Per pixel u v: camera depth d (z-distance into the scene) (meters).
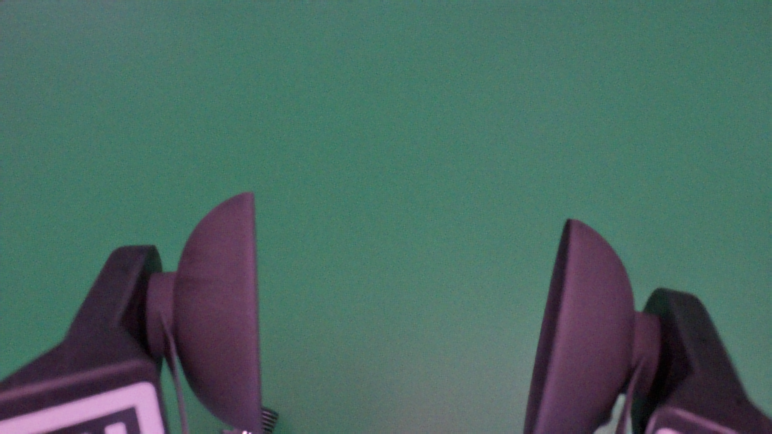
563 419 0.066
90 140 0.244
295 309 0.182
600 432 0.149
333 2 0.289
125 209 0.216
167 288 0.076
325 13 0.284
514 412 0.155
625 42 0.248
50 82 0.276
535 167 0.208
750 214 0.186
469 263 0.186
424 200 0.204
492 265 0.185
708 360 0.058
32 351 0.181
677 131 0.212
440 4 0.279
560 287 0.099
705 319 0.068
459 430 0.154
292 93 0.248
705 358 0.059
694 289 0.171
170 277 0.078
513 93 0.234
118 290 0.064
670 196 0.194
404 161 0.217
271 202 0.211
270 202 0.211
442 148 0.219
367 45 0.263
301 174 0.218
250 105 0.246
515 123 0.223
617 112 0.221
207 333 0.066
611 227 0.189
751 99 0.219
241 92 0.252
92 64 0.281
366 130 0.229
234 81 0.258
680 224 0.187
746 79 0.227
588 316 0.065
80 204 0.221
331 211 0.205
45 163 0.238
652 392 0.073
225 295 0.066
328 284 0.187
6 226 0.218
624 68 0.237
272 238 0.201
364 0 0.288
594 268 0.069
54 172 0.234
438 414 0.157
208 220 0.076
